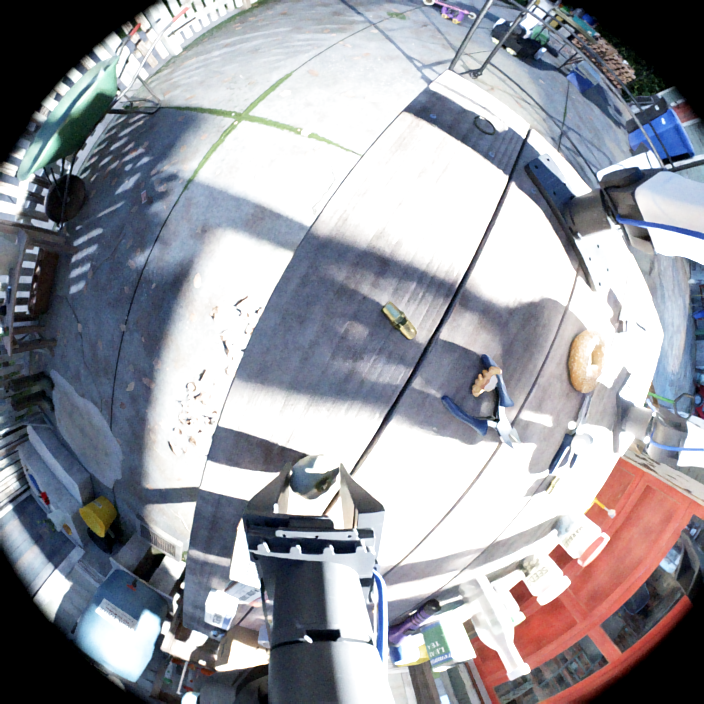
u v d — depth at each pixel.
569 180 0.198
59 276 0.676
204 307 0.903
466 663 0.879
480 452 0.240
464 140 0.179
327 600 0.081
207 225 0.838
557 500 0.289
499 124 0.177
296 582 0.092
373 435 0.222
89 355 0.823
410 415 0.220
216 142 0.748
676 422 0.154
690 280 1.429
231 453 0.207
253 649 0.233
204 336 0.923
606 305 0.235
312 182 0.866
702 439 0.098
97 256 0.738
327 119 0.802
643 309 0.255
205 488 0.210
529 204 0.199
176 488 1.023
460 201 0.192
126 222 0.744
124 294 0.819
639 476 0.911
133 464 0.964
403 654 0.304
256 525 0.116
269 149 0.804
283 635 0.057
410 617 0.294
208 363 0.945
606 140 0.935
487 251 0.203
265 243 0.893
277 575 0.104
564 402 0.248
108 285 0.789
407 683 0.873
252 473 0.213
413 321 0.206
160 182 0.740
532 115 0.867
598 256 0.210
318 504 0.227
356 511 0.142
